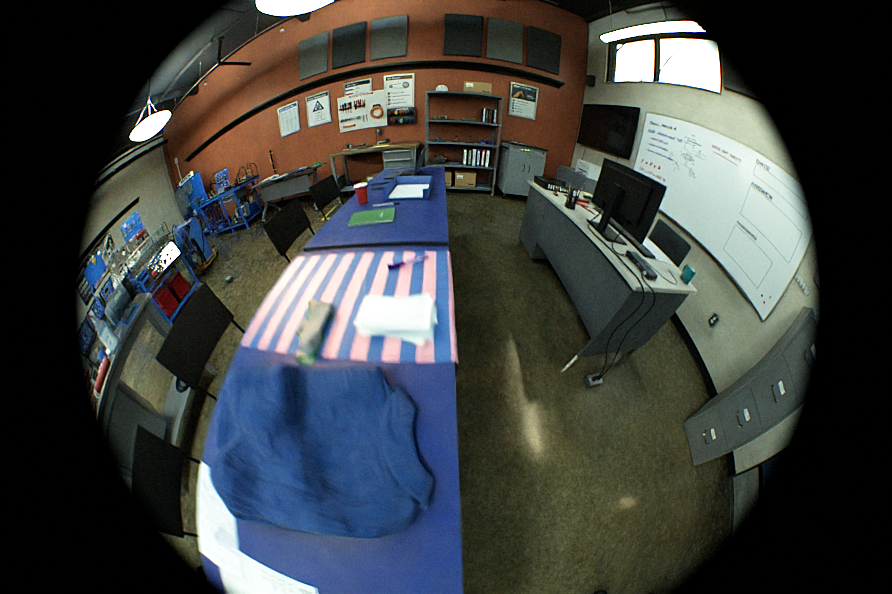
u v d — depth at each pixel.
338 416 0.297
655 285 0.656
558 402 1.026
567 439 0.865
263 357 0.378
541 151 2.635
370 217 0.869
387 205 1.004
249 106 1.674
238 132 1.986
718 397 0.566
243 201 2.702
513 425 0.951
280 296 0.523
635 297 0.722
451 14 1.140
